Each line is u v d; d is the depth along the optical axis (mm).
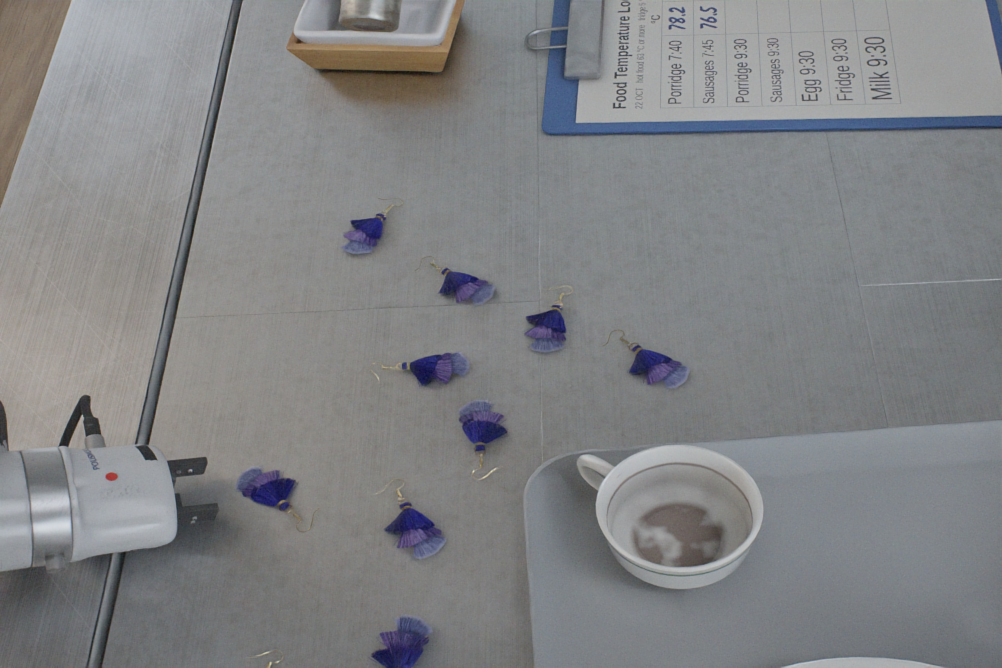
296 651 693
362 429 779
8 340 850
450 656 683
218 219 902
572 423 766
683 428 756
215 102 989
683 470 696
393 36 936
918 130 887
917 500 708
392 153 925
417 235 873
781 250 833
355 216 890
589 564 704
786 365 777
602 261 842
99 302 863
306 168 925
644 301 818
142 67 1012
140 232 900
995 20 944
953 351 771
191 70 1004
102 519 693
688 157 893
